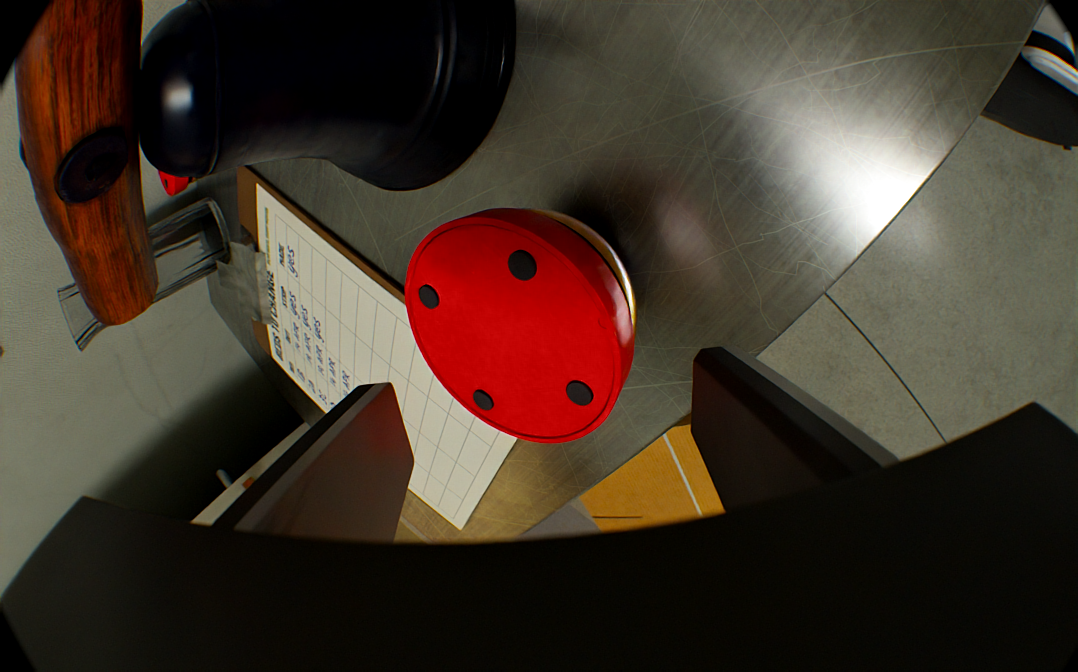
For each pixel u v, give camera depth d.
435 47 0.130
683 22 0.111
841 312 0.919
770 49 0.102
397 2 0.114
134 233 0.105
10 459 0.184
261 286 0.335
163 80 0.069
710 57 0.114
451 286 0.142
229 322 0.470
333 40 0.105
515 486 0.298
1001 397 0.716
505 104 0.158
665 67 0.123
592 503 1.623
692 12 0.107
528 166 0.169
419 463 0.347
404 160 0.172
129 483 0.467
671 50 0.119
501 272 0.129
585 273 0.116
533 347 0.138
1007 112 0.353
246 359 0.655
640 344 0.189
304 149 0.137
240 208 0.304
